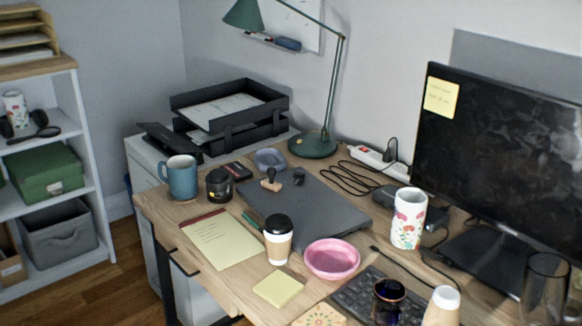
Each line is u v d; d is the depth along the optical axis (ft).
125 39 7.058
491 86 3.248
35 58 5.598
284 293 3.288
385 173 4.742
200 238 3.815
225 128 5.166
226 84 6.013
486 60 3.910
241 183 4.560
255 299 3.280
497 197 3.476
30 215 6.953
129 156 5.649
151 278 6.517
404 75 4.578
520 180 3.300
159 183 5.175
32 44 6.096
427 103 3.682
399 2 4.368
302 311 3.195
